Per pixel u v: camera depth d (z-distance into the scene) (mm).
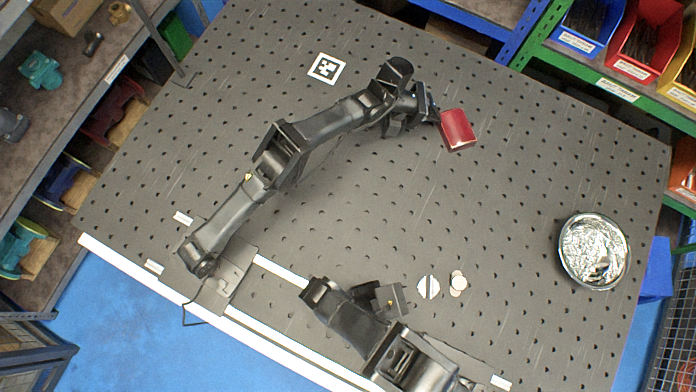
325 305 646
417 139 1037
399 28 1143
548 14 981
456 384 555
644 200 997
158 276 922
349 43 1124
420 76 1095
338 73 1093
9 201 1223
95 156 1807
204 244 764
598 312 910
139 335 1685
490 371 846
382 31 1139
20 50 1404
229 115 1050
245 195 749
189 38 1926
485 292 935
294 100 1066
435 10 1170
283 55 1109
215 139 1042
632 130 1059
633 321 1730
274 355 878
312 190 992
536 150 1034
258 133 1036
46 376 1617
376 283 807
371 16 1162
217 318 899
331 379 865
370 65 1103
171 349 1672
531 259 948
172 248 943
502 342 889
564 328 899
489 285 928
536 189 1002
